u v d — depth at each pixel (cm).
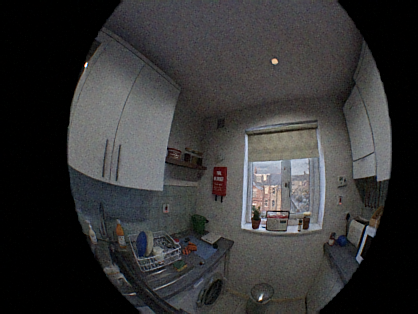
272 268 65.1
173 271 36.4
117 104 29.5
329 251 31.7
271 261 68.8
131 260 24.0
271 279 59.8
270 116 106.4
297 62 56.0
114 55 17.0
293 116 93.7
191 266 47.3
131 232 42.8
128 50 26.2
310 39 33.9
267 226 83.8
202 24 40.0
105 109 21.9
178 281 29.6
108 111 24.1
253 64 68.8
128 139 38.5
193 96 107.5
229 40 52.0
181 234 89.1
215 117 144.3
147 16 19.7
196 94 104.7
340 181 53.3
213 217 110.9
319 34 26.0
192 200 121.8
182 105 116.9
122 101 32.6
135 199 56.2
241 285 70.4
